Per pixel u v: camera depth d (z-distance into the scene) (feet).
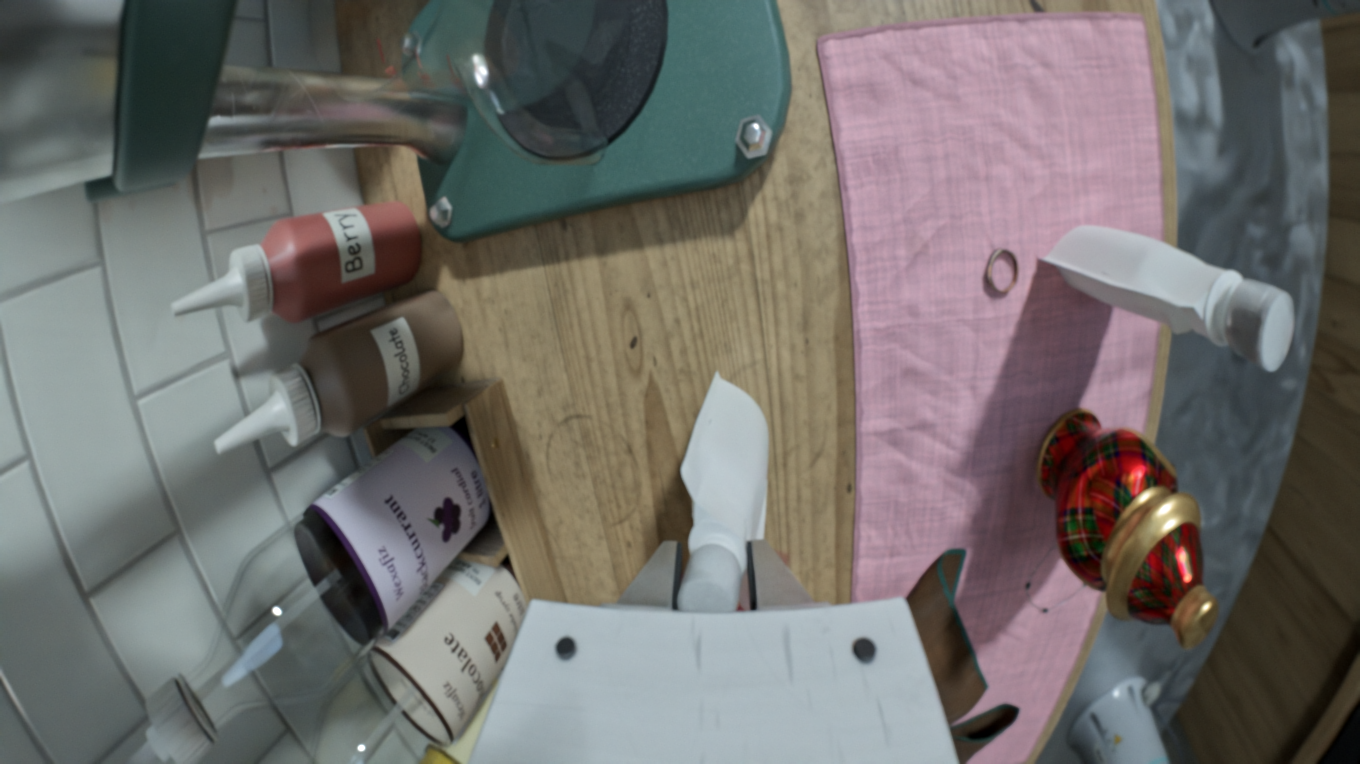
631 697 0.279
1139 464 0.288
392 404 0.841
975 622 0.653
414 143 0.705
